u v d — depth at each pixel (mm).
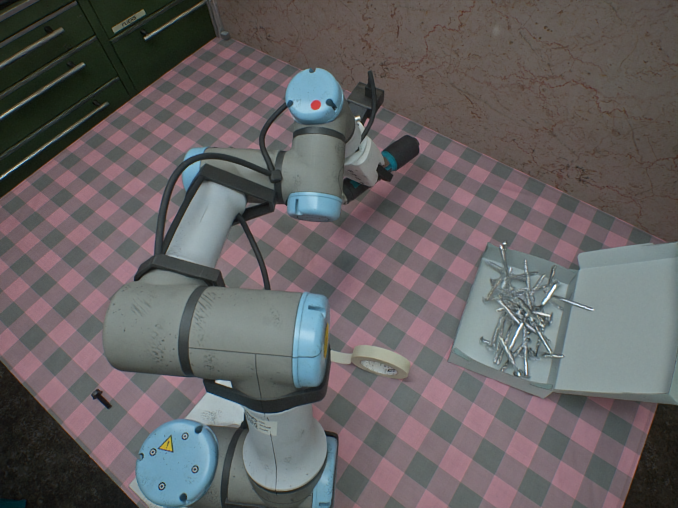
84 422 684
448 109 923
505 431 665
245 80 1102
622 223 855
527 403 685
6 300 799
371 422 677
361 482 634
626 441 651
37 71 1061
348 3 874
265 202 487
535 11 669
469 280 799
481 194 899
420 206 887
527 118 822
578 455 644
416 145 814
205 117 1036
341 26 930
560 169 861
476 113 886
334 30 951
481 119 890
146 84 1334
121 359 325
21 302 796
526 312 734
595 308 663
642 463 1274
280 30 1056
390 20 844
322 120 470
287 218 879
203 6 1348
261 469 425
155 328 318
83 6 1066
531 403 685
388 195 903
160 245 360
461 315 764
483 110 870
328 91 460
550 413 676
